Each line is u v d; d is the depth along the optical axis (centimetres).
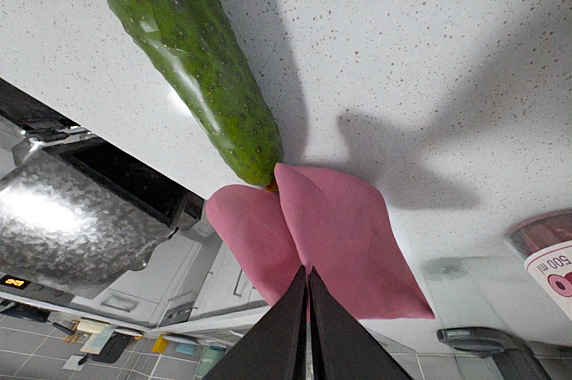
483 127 12.8
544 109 11.6
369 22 9.9
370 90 12.1
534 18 9.1
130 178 123.0
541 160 13.8
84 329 114.6
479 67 10.6
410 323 44.8
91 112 15.7
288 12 10.0
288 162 16.7
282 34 10.7
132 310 132.1
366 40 10.4
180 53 7.8
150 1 6.8
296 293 6.6
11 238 63.6
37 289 108.0
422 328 46.4
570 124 12.0
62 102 15.4
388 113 12.9
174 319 115.1
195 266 153.7
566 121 11.9
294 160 16.5
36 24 11.8
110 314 124.1
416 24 9.7
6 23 12.0
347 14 9.8
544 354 49.1
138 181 125.4
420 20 9.6
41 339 132.3
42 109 72.4
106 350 130.0
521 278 25.2
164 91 13.7
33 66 13.6
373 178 16.8
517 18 9.1
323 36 10.5
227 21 8.9
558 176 14.5
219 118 9.6
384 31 10.1
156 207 134.5
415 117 12.8
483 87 11.2
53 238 68.0
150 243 81.8
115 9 7.3
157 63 8.3
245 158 11.4
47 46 12.6
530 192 15.8
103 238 74.1
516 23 9.3
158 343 124.8
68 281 75.1
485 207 17.5
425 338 52.6
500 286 27.4
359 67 11.3
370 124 13.5
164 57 8.0
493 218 18.4
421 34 10.0
